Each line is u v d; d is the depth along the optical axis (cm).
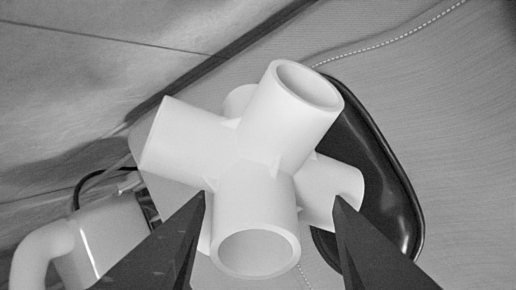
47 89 33.3
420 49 32.3
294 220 14.1
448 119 32.2
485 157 31.4
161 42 34.3
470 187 32.1
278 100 14.1
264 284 41.2
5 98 31.7
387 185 33.6
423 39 32.1
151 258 12.7
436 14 31.5
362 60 34.2
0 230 87.2
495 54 30.2
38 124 39.7
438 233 33.5
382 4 33.4
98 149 58.7
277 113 14.2
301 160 15.7
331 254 36.4
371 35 34.0
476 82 31.0
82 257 43.5
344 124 34.4
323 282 38.1
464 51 31.0
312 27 36.0
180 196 44.3
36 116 37.6
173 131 15.0
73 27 26.5
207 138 15.4
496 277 32.1
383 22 33.5
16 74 29.0
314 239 37.5
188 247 14.5
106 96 40.5
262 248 15.7
